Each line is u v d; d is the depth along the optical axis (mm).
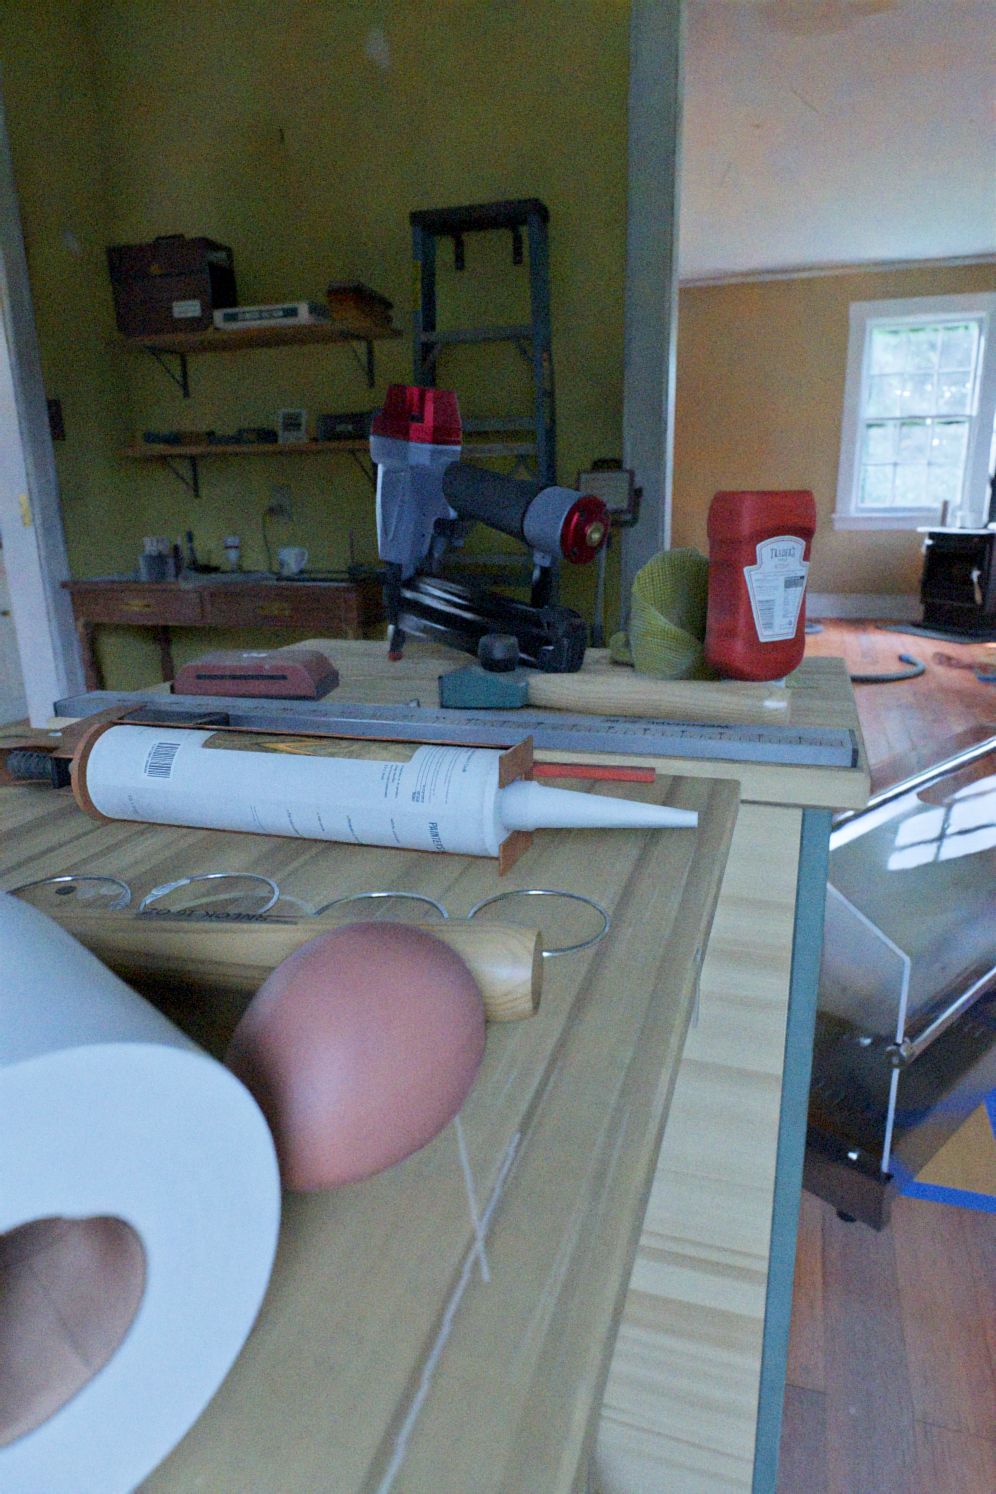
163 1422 161
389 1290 200
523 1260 207
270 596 2556
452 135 2509
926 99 3788
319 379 2805
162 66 2701
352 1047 207
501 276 2566
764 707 645
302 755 434
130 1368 154
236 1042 215
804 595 707
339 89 2567
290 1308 196
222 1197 161
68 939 195
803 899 586
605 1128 250
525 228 2514
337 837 436
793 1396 1022
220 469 2986
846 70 3514
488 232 2546
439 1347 186
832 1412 1003
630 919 372
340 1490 160
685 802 511
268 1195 168
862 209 5264
